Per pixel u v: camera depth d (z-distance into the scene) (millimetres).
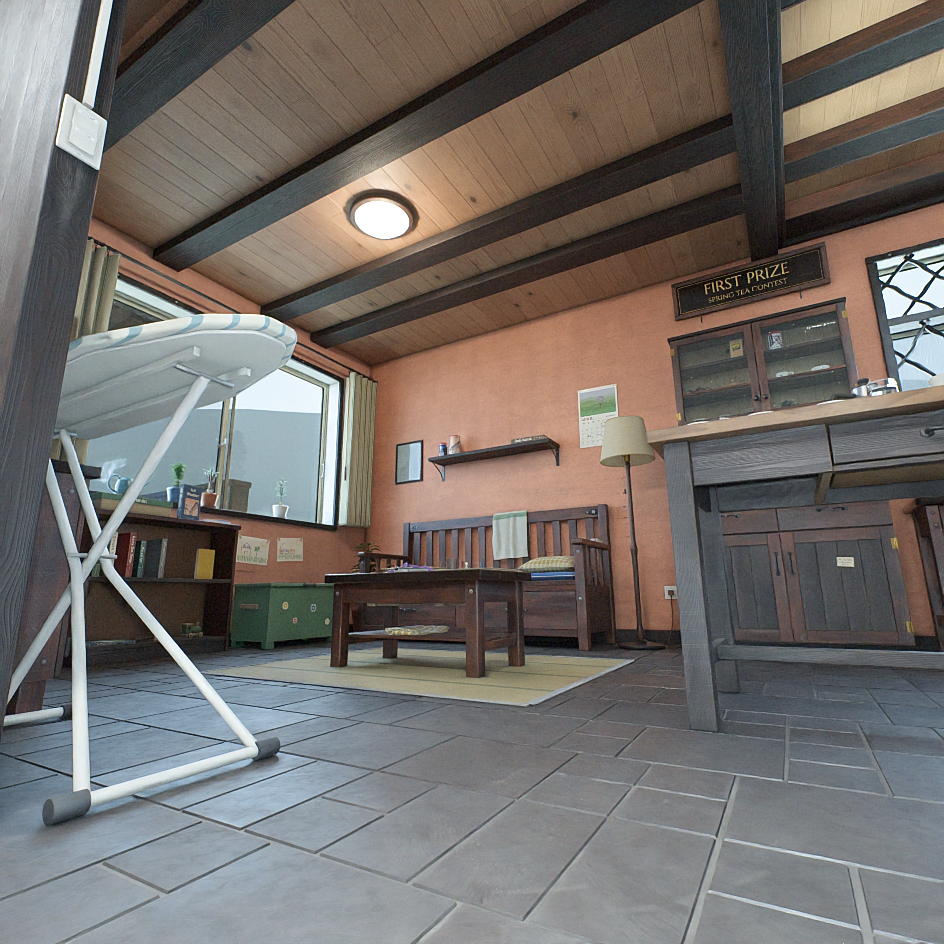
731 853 682
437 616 3692
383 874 642
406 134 2582
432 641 3888
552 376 4279
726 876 627
